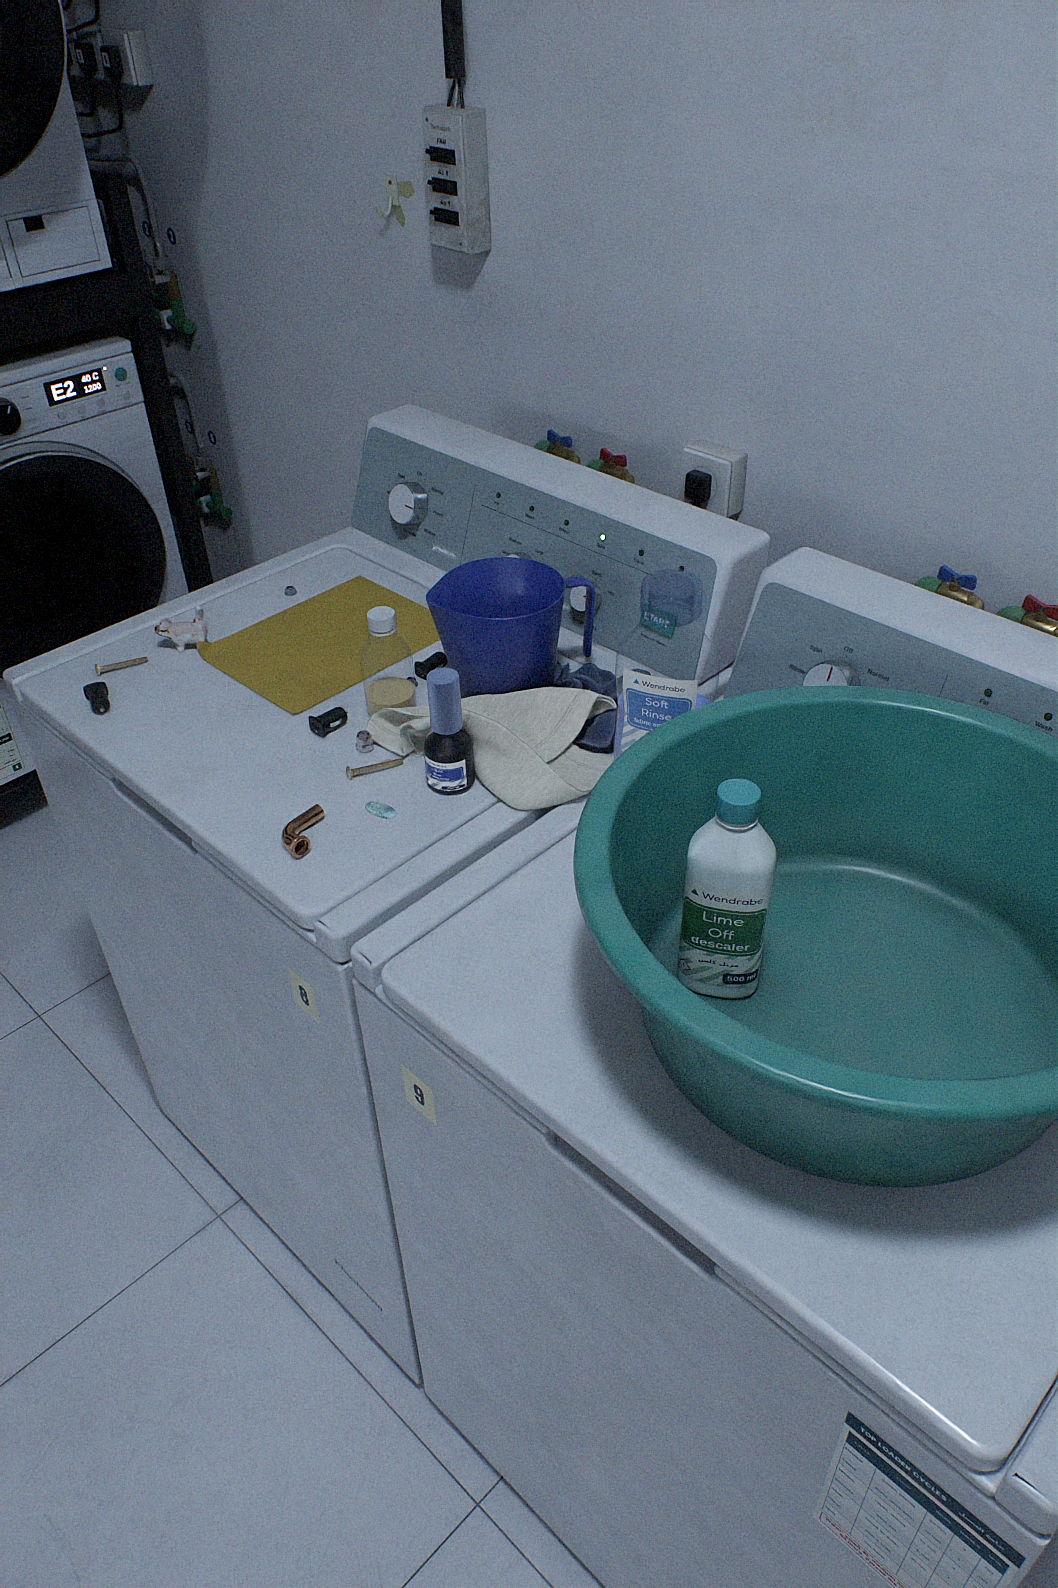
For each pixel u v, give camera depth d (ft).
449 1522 4.965
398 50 5.783
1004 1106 2.285
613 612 4.685
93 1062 6.942
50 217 6.904
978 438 4.599
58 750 4.638
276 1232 5.932
